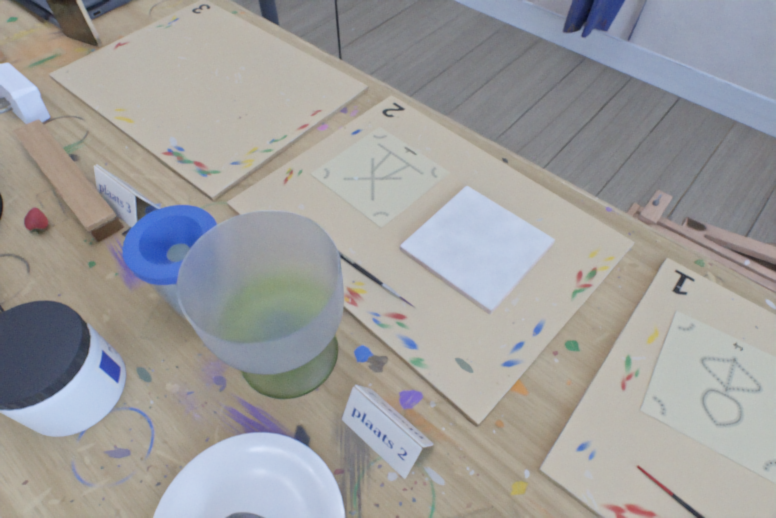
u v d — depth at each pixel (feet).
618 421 1.554
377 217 2.018
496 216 1.993
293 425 1.568
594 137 5.943
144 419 1.577
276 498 1.428
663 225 3.065
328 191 2.104
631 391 1.609
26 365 1.360
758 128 6.015
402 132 2.318
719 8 5.570
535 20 7.048
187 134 2.305
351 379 1.656
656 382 1.623
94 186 2.151
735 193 5.434
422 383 1.649
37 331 1.419
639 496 1.431
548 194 2.099
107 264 1.917
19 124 2.379
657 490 1.440
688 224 3.091
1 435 1.547
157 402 1.609
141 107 2.414
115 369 1.579
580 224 2.007
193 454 1.517
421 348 1.693
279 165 2.228
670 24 5.995
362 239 1.959
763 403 1.584
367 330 1.760
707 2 5.610
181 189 2.143
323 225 1.998
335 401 1.613
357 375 1.664
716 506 1.416
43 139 2.175
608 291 1.857
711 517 1.400
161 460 1.507
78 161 2.238
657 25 6.096
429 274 1.865
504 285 1.806
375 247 1.936
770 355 1.679
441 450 1.527
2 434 1.549
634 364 1.663
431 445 1.507
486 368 1.652
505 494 1.456
